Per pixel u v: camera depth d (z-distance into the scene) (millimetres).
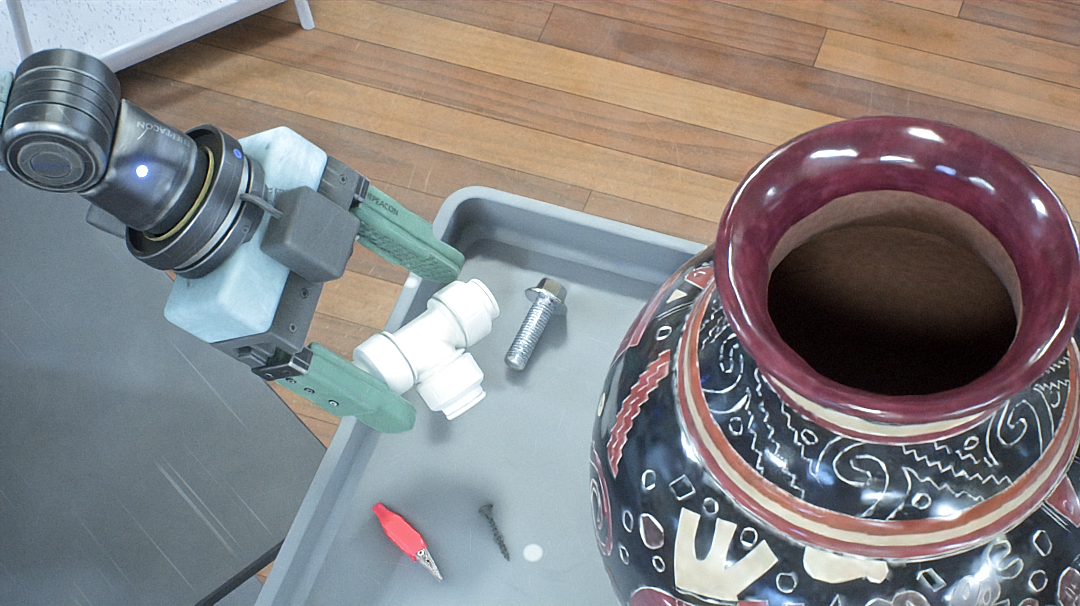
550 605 1085
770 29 2343
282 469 1184
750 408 876
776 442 869
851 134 881
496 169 2251
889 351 1093
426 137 2279
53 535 1167
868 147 883
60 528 1169
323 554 1105
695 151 2255
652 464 915
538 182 2240
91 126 924
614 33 2349
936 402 808
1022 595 881
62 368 1227
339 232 984
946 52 2316
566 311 1169
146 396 1214
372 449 1138
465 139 2275
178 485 1181
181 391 1215
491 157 2260
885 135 882
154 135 953
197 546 1160
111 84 946
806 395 814
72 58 937
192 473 1185
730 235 853
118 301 1251
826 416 847
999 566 876
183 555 1157
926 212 900
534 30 2355
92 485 1183
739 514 887
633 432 929
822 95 2290
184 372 1222
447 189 2239
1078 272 836
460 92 2311
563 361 1165
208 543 1161
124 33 2282
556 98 2301
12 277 1263
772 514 880
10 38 2284
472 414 1148
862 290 1072
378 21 2371
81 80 932
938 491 859
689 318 938
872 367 1098
